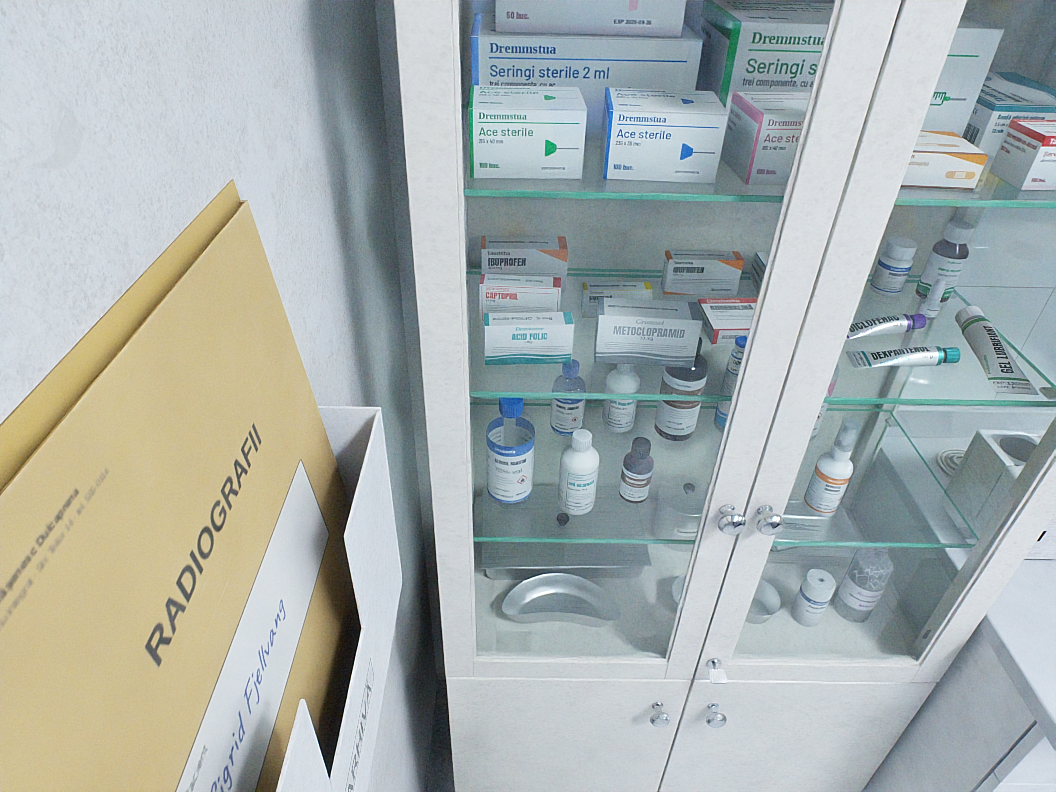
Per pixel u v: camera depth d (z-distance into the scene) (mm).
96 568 294
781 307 700
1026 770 969
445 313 704
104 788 289
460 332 718
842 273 677
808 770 1293
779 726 1196
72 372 295
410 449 1316
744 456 821
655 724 1130
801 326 721
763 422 790
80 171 302
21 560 254
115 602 305
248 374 453
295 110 594
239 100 474
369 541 570
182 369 373
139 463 329
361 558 540
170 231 382
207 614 381
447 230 650
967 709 1063
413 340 1232
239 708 409
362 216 864
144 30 351
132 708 311
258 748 429
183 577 360
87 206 307
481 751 1249
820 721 1187
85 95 304
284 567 488
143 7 350
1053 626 1004
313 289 657
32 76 271
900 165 614
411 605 1366
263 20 516
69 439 284
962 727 1073
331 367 728
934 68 566
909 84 574
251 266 470
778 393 765
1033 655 965
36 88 273
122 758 302
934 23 547
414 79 571
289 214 583
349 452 640
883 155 609
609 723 1190
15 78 261
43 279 279
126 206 338
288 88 575
